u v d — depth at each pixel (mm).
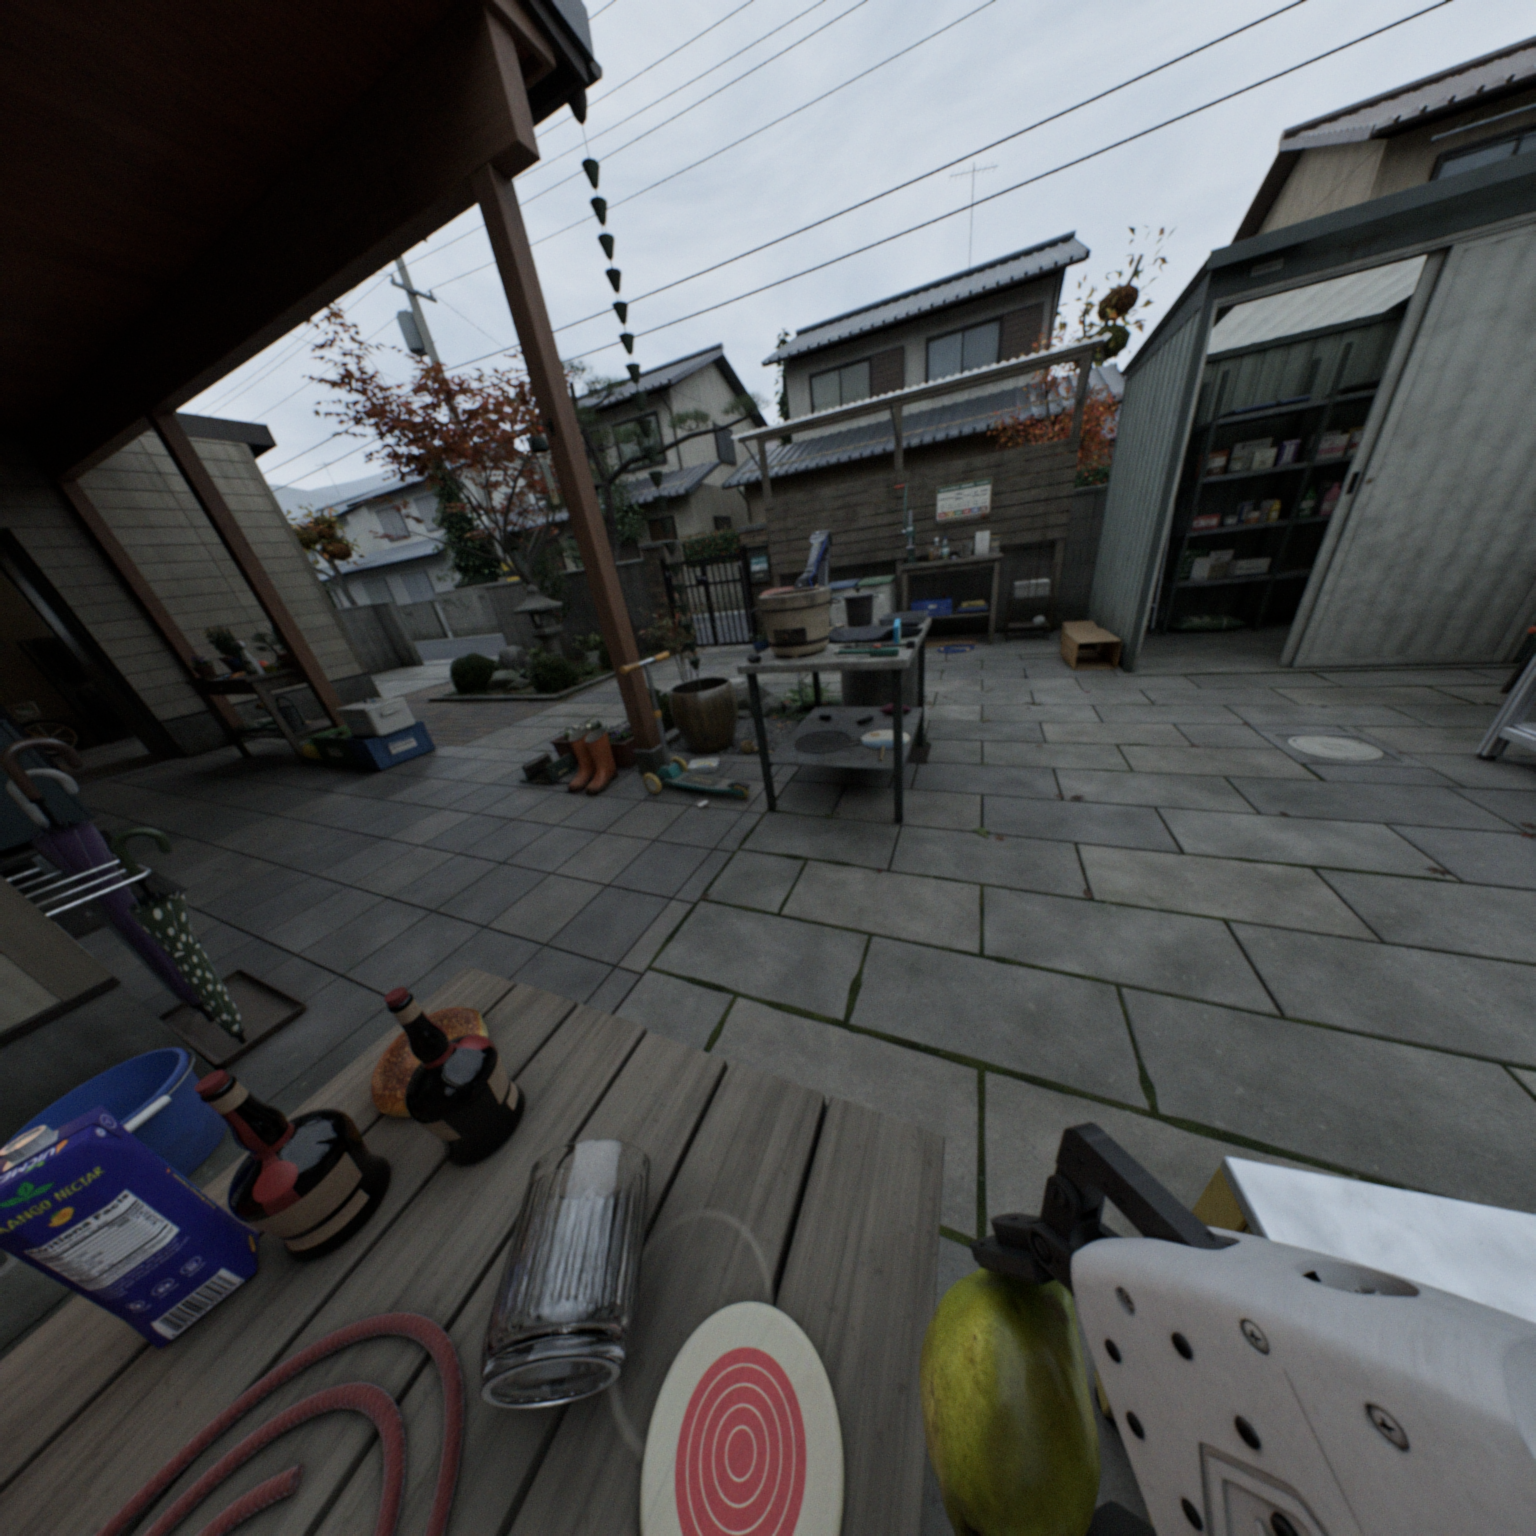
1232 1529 108
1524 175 1766
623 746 2636
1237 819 1566
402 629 8691
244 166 1766
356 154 1680
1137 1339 129
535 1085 411
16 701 5321
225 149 1695
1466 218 1903
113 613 4024
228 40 1386
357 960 1503
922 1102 911
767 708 3243
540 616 5118
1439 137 6597
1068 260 9091
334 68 1494
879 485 4430
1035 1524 143
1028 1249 182
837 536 4783
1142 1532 154
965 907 1365
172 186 1803
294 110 1599
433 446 3882
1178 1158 783
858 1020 1084
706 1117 369
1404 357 2137
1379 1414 91
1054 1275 166
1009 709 2772
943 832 1720
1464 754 1743
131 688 4162
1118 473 3547
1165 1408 121
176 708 4373
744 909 1481
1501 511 2212
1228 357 3251
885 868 1576
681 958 1331
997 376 3773
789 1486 212
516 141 1476
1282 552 3340
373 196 1725
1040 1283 171
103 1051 992
